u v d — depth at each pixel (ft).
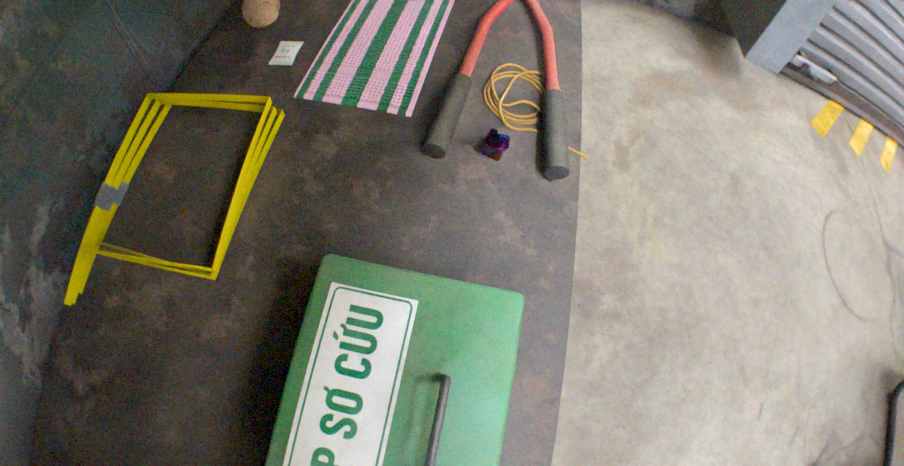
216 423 1.163
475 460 0.971
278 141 1.608
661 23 3.182
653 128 2.627
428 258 1.446
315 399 1.004
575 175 1.629
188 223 1.437
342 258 1.167
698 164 2.537
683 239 2.292
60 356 1.165
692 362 1.993
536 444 1.215
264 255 1.409
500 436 1.000
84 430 1.071
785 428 1.842
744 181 2.520
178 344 1.253
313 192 1.522
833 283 2.250
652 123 2.646
